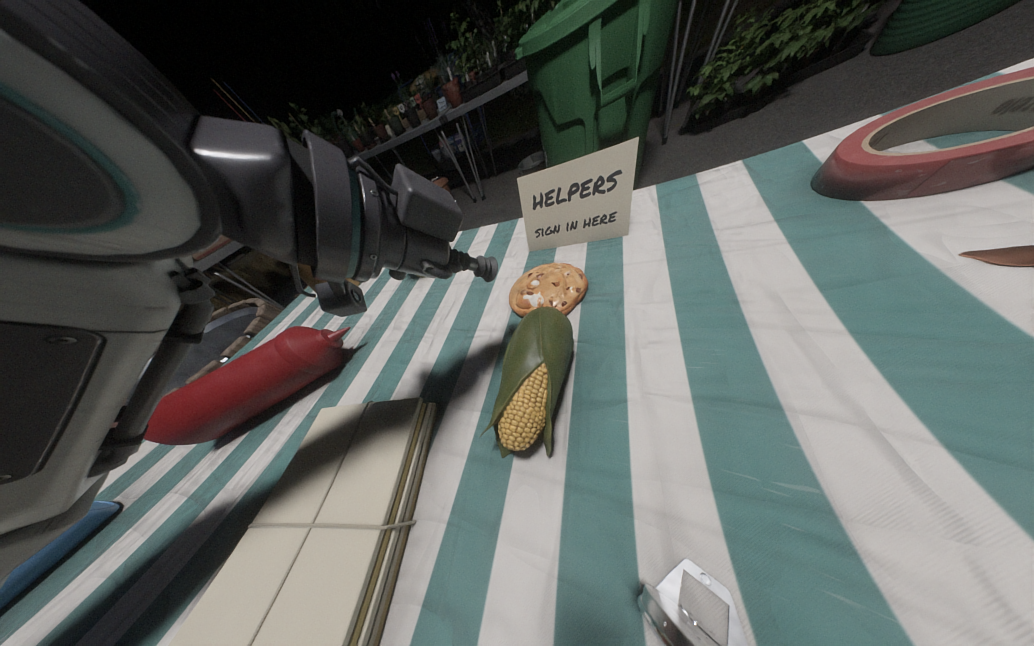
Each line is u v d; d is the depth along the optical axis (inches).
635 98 42.50
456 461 8.35
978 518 4.92
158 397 5.30
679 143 69.51
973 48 50.58
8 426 4.43
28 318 3.68
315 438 9.54
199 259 62.21
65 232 3.07
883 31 58.20
